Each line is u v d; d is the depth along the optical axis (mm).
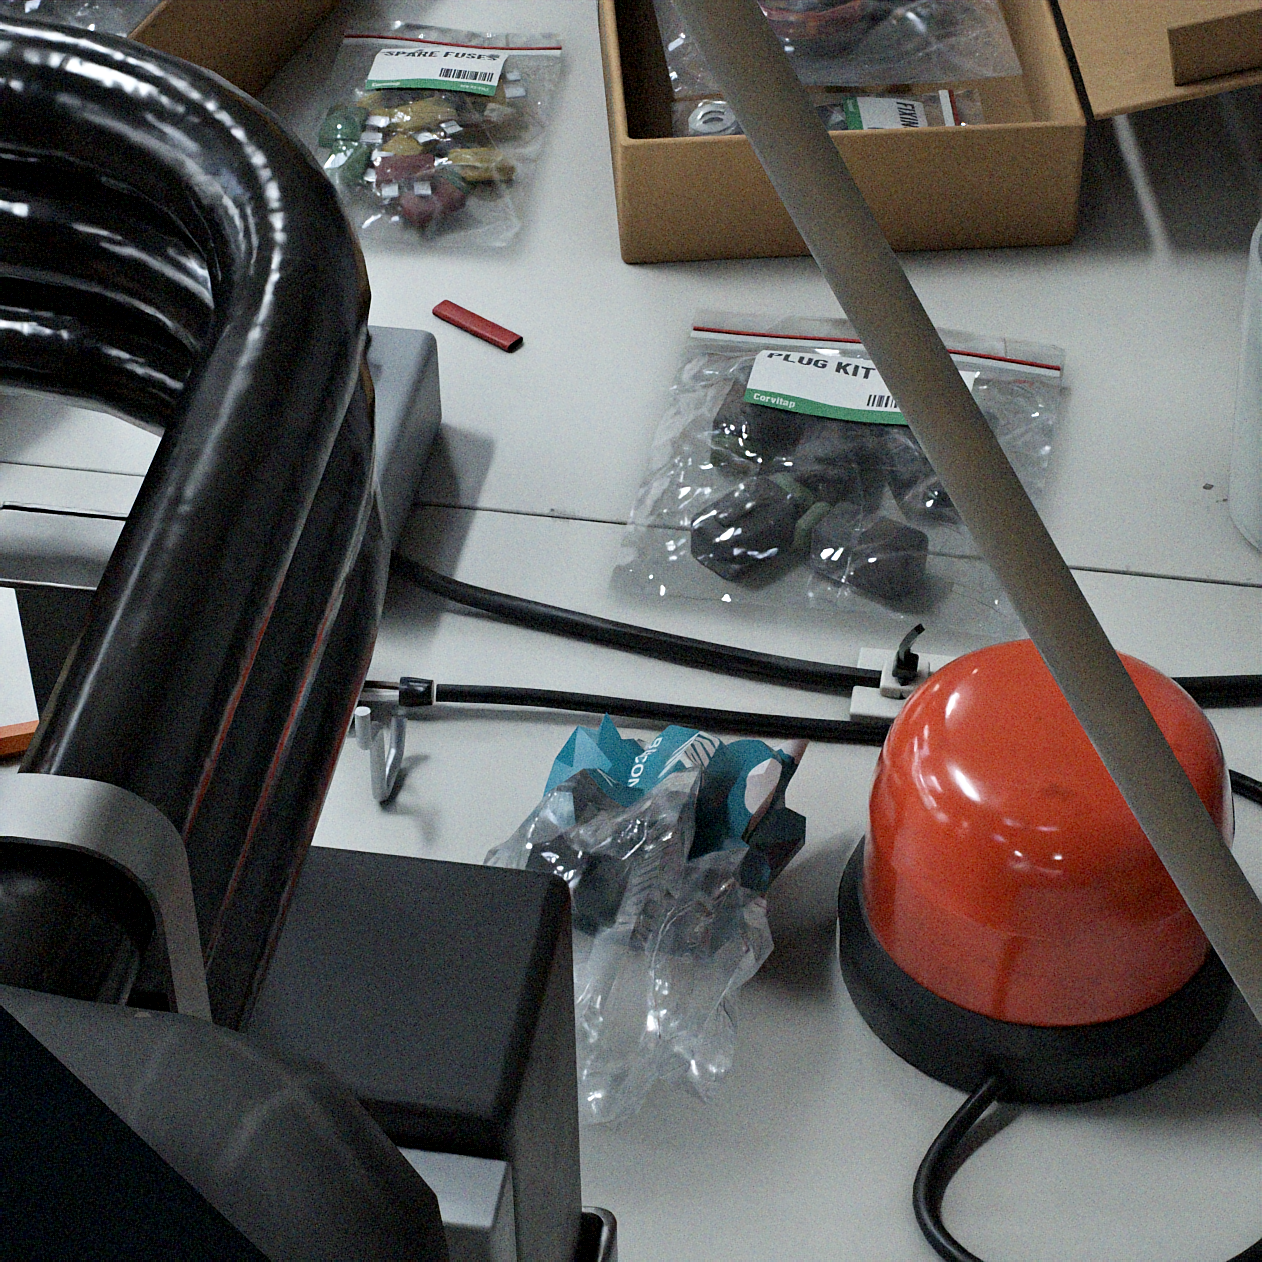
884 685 804
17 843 354
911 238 957
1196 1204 689
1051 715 691
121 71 468
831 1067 720
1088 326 932
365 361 465
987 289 946
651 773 736
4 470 887
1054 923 679
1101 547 856
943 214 952
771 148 199
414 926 550
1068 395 907
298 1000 538
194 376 420
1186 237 965
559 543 860
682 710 801
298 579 425
